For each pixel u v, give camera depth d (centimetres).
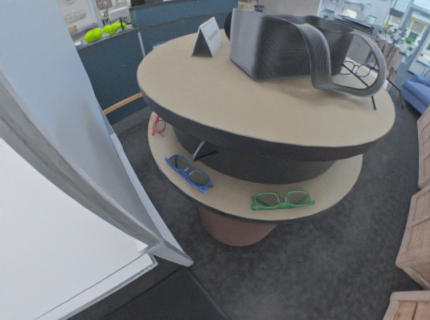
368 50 148.2
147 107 174.4
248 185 38.6
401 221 103.5
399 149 155.6
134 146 159.1
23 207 42.5
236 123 22.1
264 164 31.9
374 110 25.6
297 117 23.1
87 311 72.4
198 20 142.4
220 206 35.7
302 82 30.0
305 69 30.1
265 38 22.6
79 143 18.0
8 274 27.9
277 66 27.9
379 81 22.2
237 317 77.6
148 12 110.3
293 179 35.8
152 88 28.5
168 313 78.0
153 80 30.5
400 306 58.9
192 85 28.5
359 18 322.3
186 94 26.7
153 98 26.3
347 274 86.7
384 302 69.4
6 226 37.1
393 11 316.3
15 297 24.6
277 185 38.5
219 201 36.4
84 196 17.2
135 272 35.1
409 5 270.2
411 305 52.7
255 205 33.9
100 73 119.2
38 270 30.9
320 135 20.9
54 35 25.5
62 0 159.8
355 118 23.6
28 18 11.6
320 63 21.3
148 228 31.4
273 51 25.2
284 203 33.7
